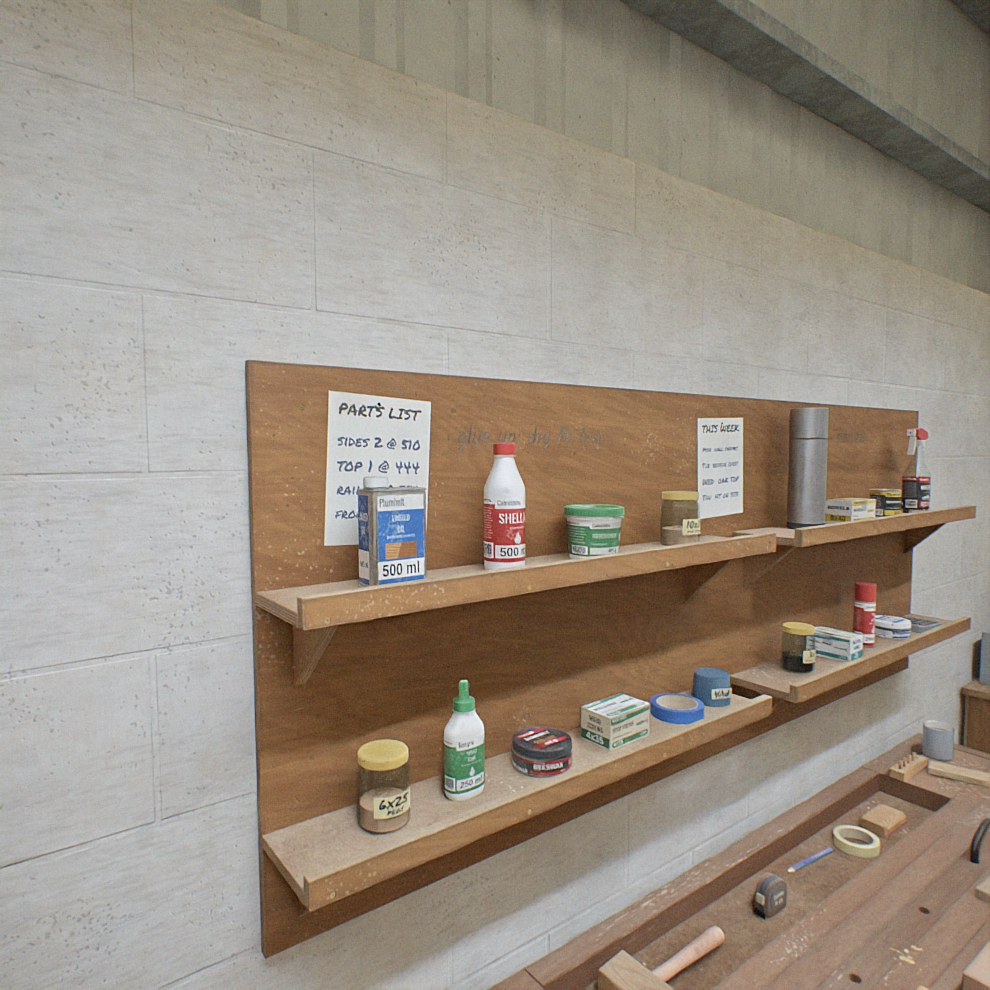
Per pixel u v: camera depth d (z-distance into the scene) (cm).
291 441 93.4
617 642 135.7
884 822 177.7
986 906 141.3
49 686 79.8
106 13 79.6
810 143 209.0
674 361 145.0
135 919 86.7
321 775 98.7
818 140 211.6
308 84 94.4
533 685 122.7
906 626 189.1
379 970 109.0
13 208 75.3
